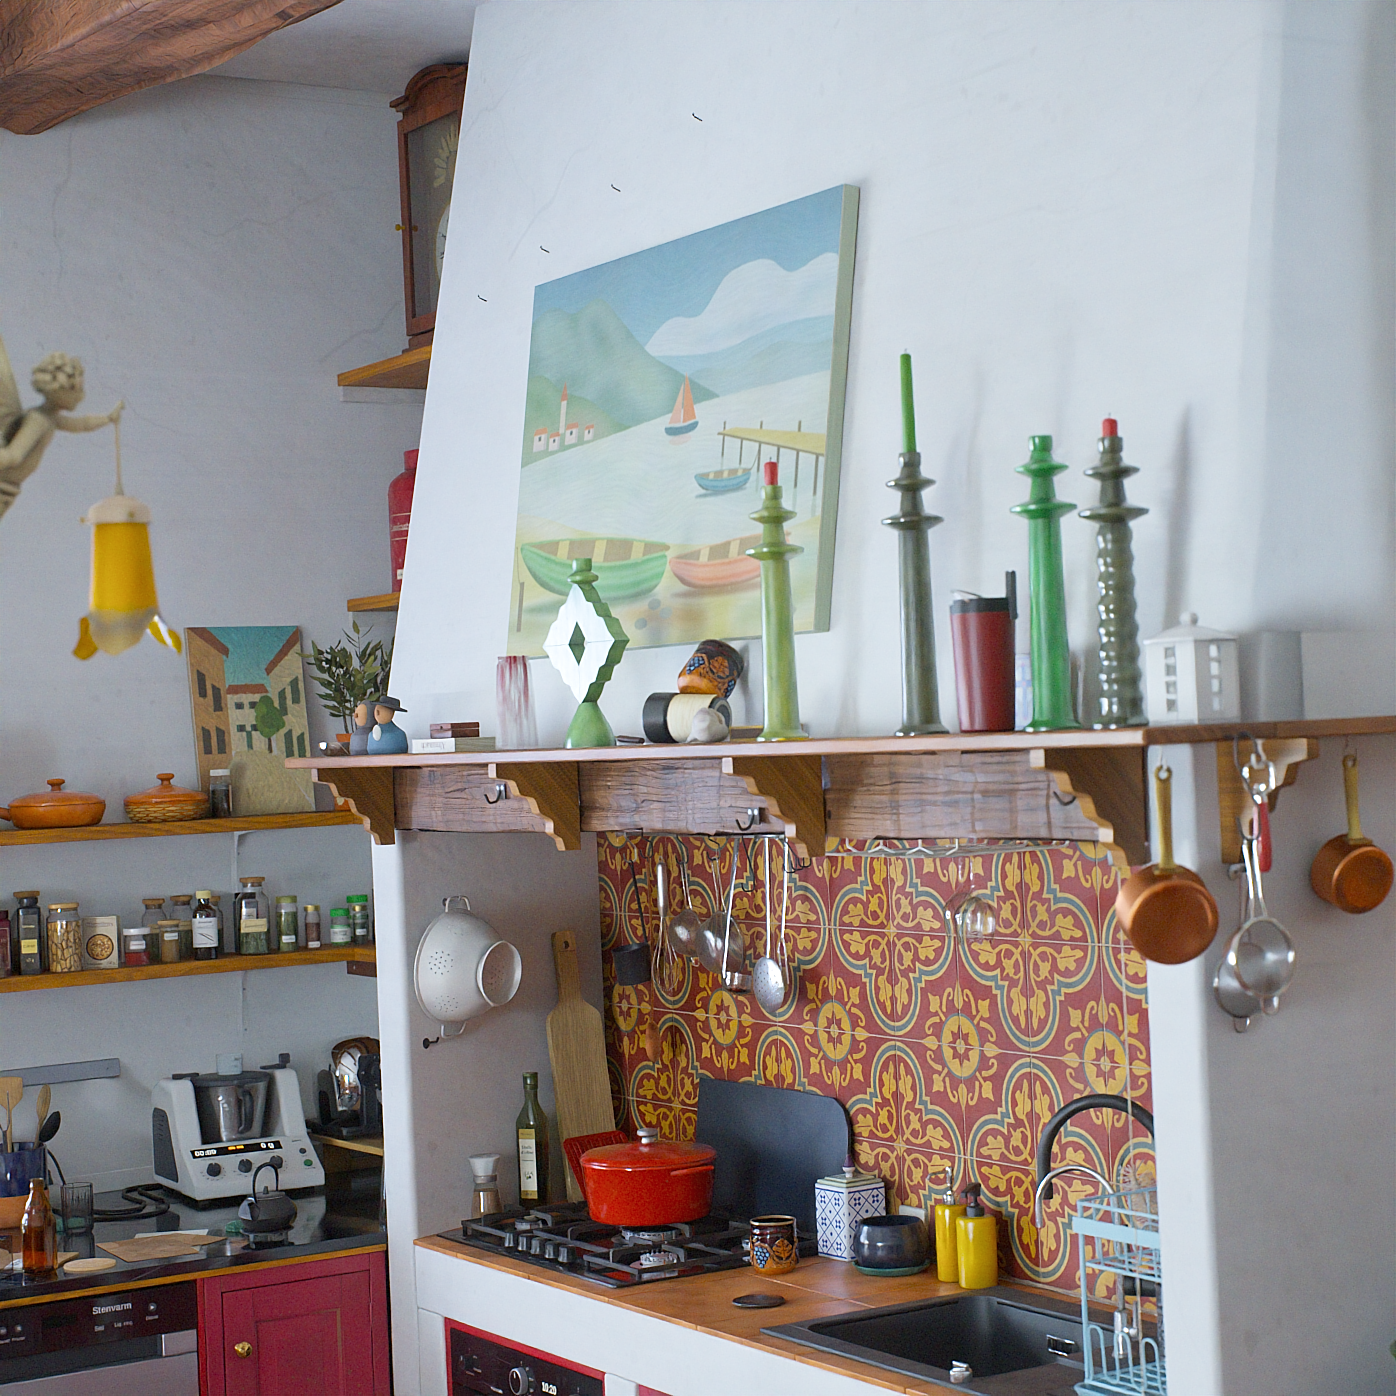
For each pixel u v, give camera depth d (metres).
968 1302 4.750
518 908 5.878
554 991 5.965
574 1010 5.945
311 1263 5.596
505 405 5.366
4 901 6.247
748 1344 4.516
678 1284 4.997
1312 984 3.685
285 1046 6.627
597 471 4.958
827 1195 5.175
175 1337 5.440
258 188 6.660
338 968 6.713
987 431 4.044
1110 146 3.874
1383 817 3.763
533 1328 5.149
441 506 5.558
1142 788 3.636
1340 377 3.690
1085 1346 3.986
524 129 5.423
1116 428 3.565
